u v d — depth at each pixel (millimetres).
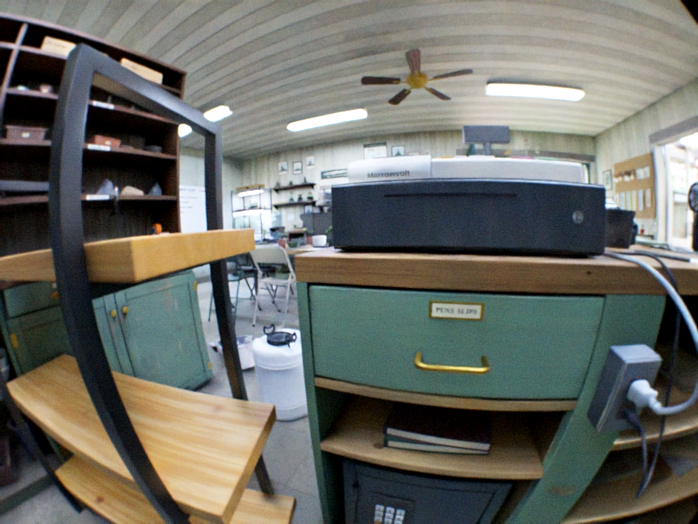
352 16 1405
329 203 4652
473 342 300
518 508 307
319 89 2601
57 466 489
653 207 1700
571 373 250
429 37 1598
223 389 1420
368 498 442
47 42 408
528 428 385
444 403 326
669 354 332
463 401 315
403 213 337
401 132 4116
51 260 212
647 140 1597
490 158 349
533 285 261
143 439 381
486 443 337
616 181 2393
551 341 259
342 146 4580
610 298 219
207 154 474
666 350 352
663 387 245
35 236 704
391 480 411
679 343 365
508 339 281
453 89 2465
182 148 3927
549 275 251
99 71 172
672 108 1022
